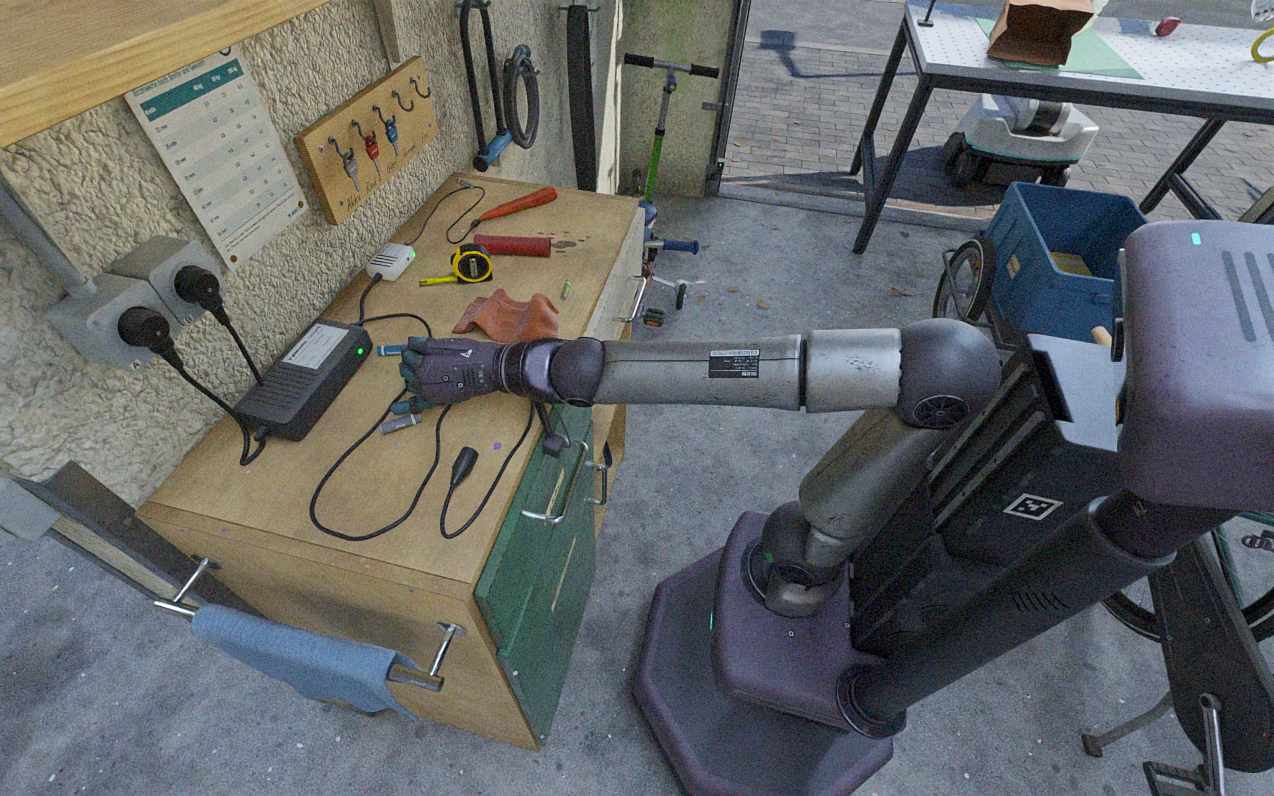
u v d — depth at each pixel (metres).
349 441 0.685
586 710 1.294
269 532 0.602
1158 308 0.269
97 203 0.524
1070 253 2.135
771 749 1.031
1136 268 0.301
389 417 0.711
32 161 0.469
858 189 2.978
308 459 0.666
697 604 1.209
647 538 1.589
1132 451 0.252
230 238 0.664
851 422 1.893
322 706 1.288
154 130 0.555
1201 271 0.277
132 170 0.549
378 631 0.745
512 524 0.627
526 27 1.369
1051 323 1.746
